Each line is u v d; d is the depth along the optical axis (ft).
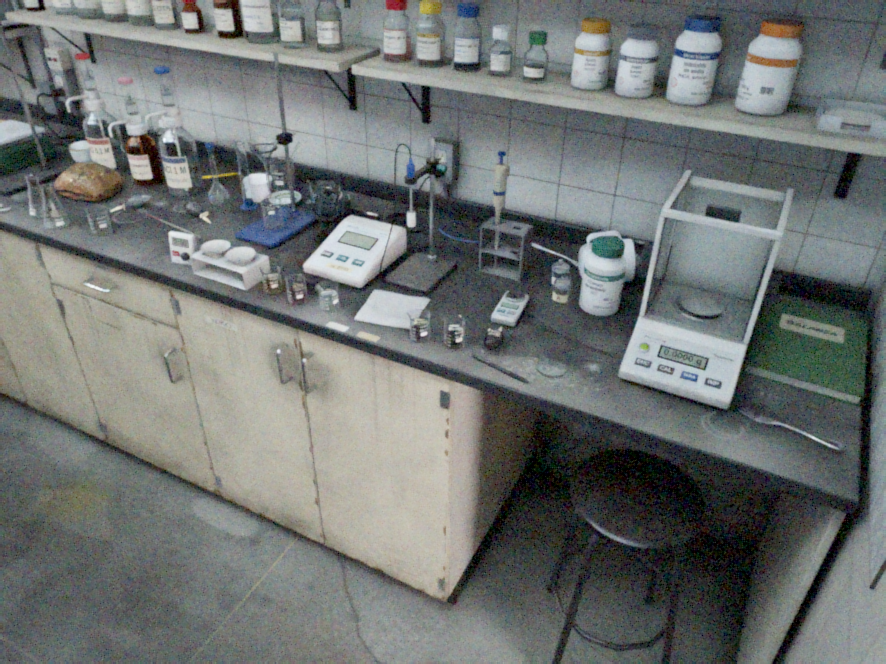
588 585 6.622
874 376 4.465
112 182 6.743
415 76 5.355
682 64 4.639
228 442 6.483
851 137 4.251
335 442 5.687
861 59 4.521
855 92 4.626
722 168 5.264
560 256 5.901
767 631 4.914
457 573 6.206
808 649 4.106
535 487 7.654
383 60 5.719
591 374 4.540
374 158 6.729
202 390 6.244
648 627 6.266
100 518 7.206
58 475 7.697
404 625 6.247
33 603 6.375
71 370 7.245
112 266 5.814
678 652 6.071
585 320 5.078
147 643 6.068
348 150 6.827
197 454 6.876
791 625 4.795
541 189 6.059
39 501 7.384
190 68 7.257
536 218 6.155
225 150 7.519
